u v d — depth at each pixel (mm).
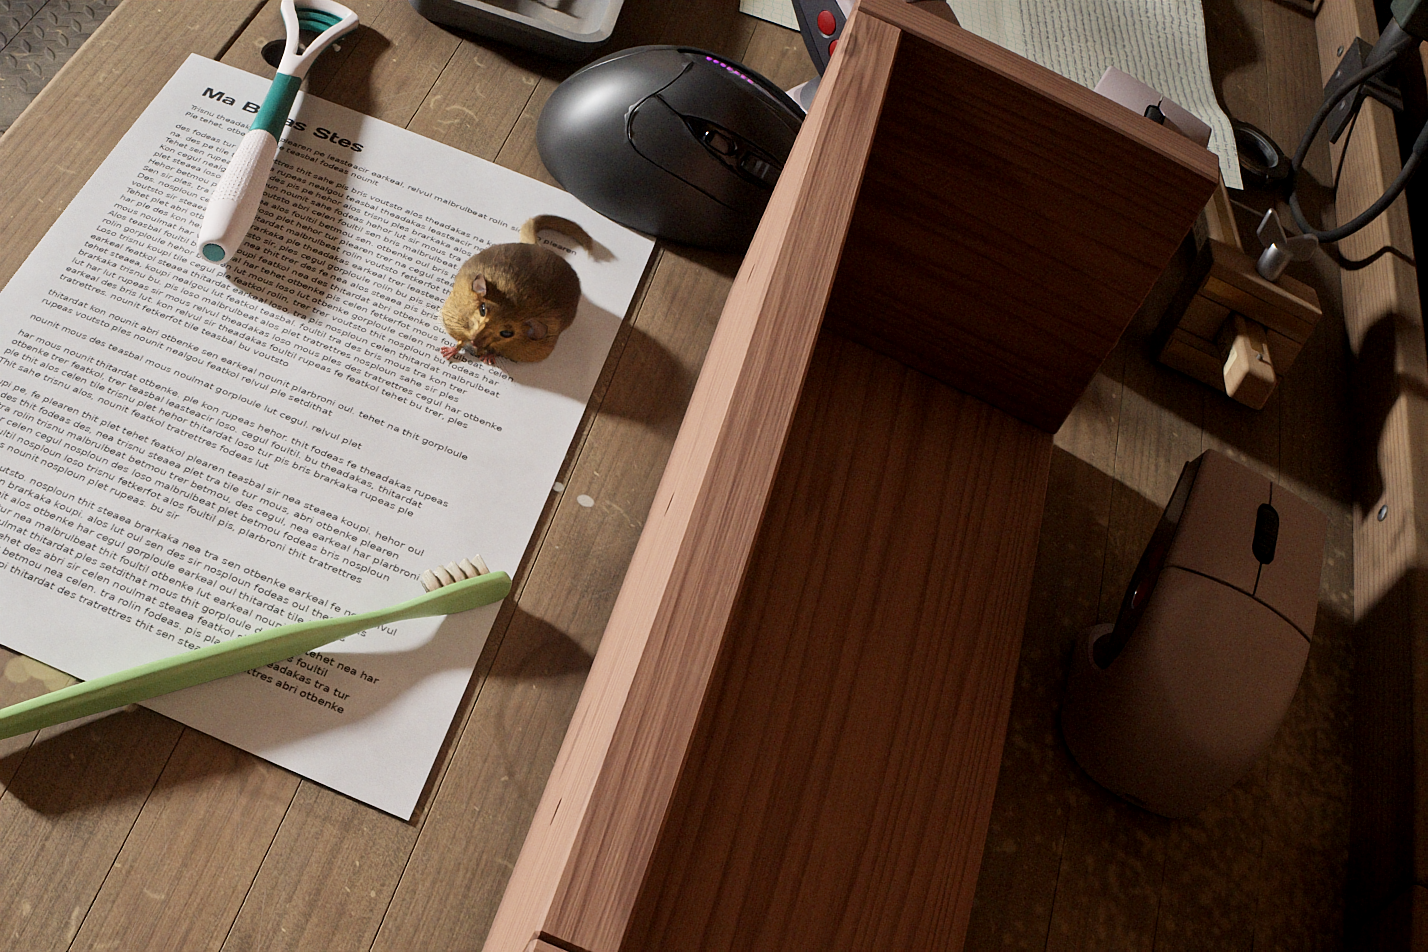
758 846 531
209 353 619
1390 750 588
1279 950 566
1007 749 590
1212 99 844
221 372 616
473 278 635
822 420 630
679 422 641
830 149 495
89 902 506
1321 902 580
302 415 611
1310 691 632
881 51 529
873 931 522
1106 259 578
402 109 710
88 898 506
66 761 528
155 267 638
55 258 632
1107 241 572
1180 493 575
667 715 378
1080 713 585
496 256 640
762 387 436
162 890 511
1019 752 590
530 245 648
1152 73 848
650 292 676
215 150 677
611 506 614
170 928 506
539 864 420
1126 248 570
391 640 568
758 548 592
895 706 568
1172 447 689
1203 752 547
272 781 536
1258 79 876
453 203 682
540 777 552
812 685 566
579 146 680
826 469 617
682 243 690
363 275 652
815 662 571
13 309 616
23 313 616
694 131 658
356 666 561
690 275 685
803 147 533
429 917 521
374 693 557
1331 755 617
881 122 573
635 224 688
